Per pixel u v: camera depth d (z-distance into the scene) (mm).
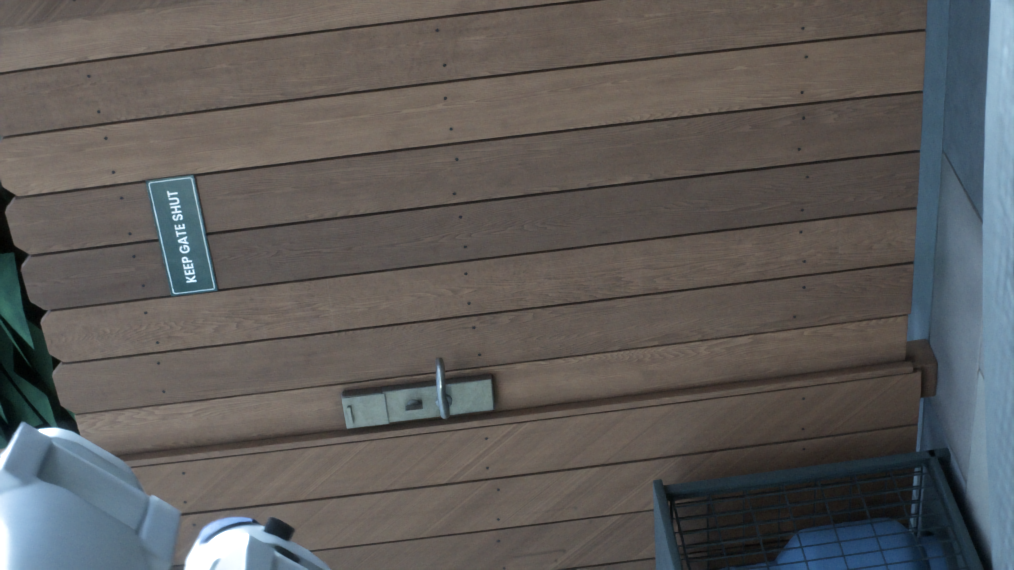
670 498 3627
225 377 3521
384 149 3257
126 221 3295
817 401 3659
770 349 3599
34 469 128
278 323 3457
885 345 3620
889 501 3841
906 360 3671
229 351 3485
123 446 3598
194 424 3580
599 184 3340
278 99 3178
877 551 3443
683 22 3160
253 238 3340
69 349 3449
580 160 3306
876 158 3359
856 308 3560
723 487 3623
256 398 3556
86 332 3430
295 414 3588
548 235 3394
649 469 3722
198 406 3555
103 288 3374
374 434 3604
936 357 3666
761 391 3629
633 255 3439
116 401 3532
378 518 3735
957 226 3397
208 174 3255
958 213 3379
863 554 3480
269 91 3167
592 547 3837
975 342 3364
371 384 3561
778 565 3439
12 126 3158
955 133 3333
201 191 3272
